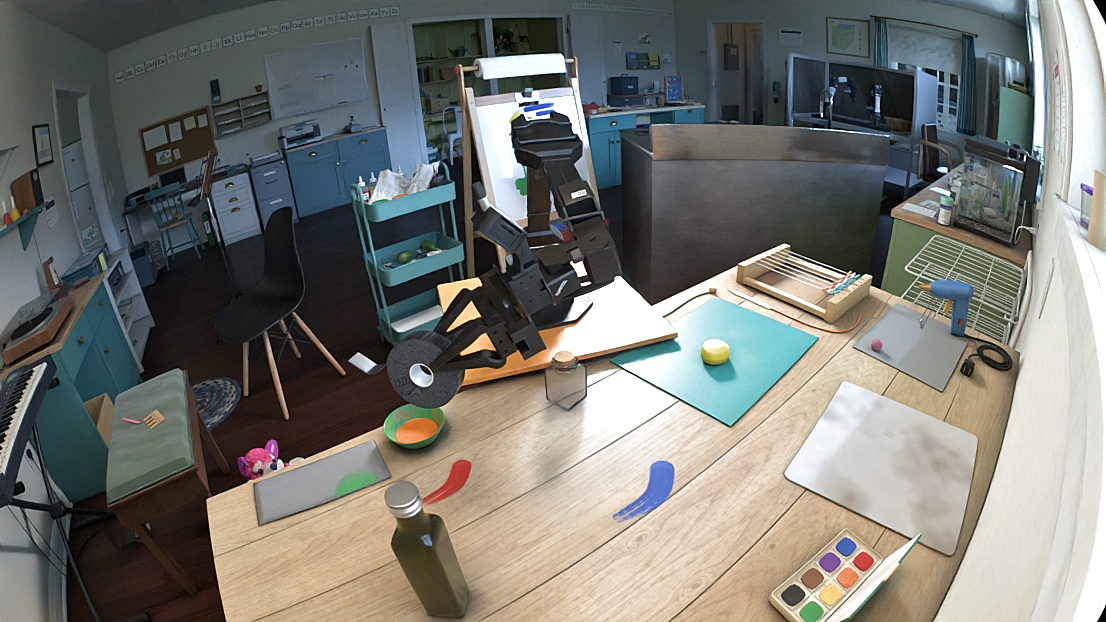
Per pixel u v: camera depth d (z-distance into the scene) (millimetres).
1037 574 148
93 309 1707
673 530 566
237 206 4412
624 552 546
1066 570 93
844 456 624
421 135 5873
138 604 1028
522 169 2258
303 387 2167
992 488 472
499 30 6858
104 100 3226
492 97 2110
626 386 840
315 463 705
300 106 4921
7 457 644
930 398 699
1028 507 251
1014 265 1039
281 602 480
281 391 1940
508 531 588
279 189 4635
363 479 673
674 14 7564
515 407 813
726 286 1148
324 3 4562
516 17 6029
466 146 2243
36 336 1148
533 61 2131
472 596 503
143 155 3968
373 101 5431
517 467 690
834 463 616
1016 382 675
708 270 2149
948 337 849
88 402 1631
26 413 835
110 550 1198
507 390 856
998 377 703
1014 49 3147
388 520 608
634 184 2323
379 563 545
